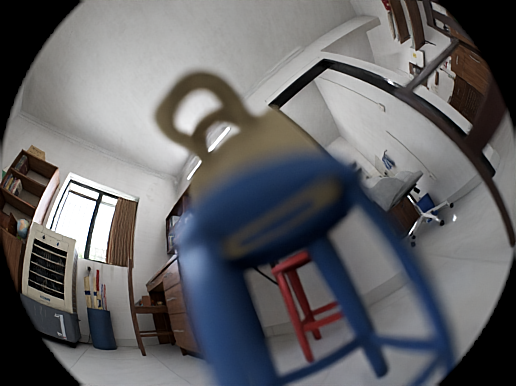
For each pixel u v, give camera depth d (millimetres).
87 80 775
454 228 410
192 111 1997
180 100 185
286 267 528
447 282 188
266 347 186
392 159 1776
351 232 782
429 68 173
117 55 830
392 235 107
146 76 1294
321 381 180
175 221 1973
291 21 1257
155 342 861
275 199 181
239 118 293
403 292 417
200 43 1261
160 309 888
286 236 311
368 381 95
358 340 171
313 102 2548
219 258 104
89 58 563
